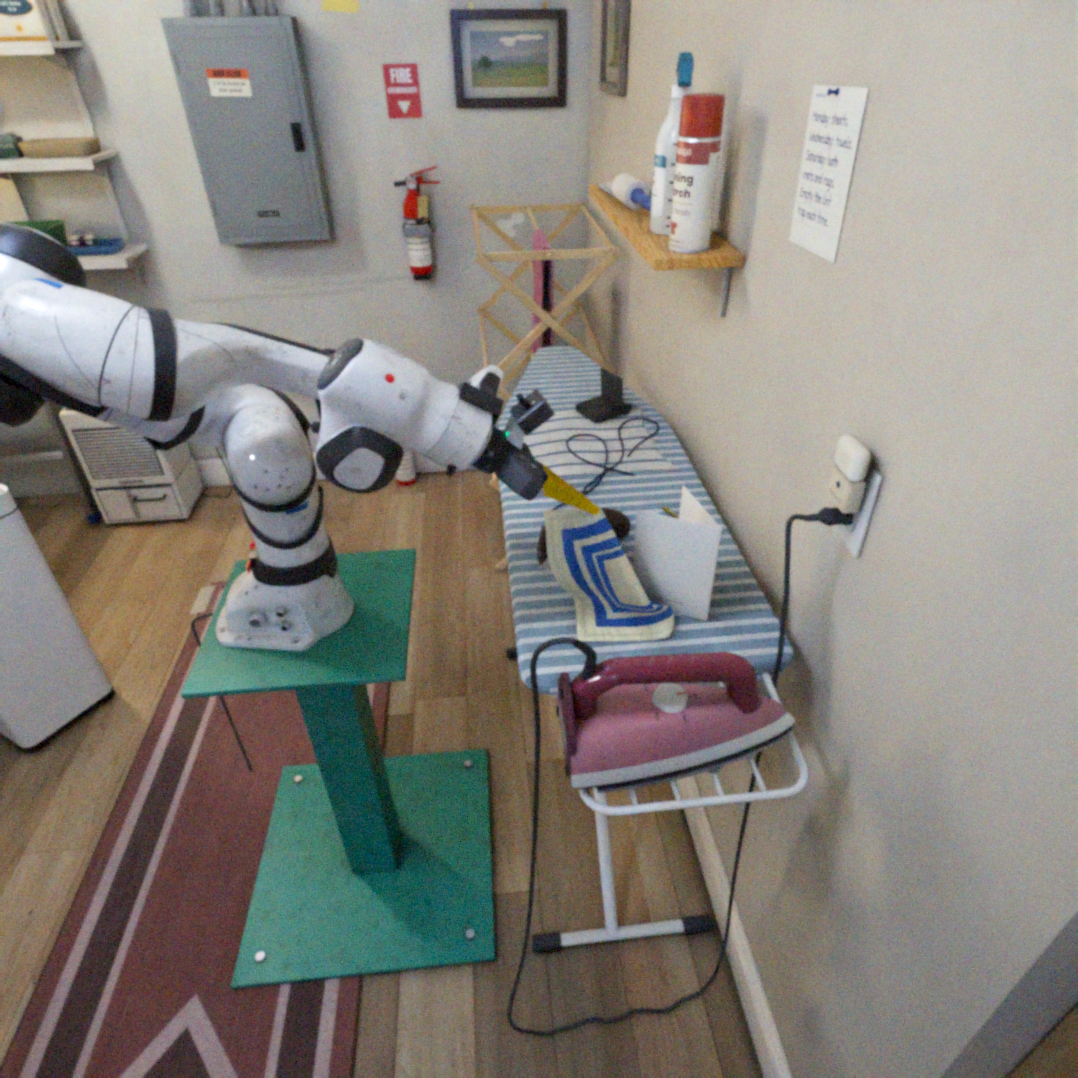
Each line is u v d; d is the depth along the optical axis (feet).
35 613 5.967
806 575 3.316
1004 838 2.115
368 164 7.969
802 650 3.420
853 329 2.747
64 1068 4.370
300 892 5.202
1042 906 1.983
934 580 2.359
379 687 6.873
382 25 7.265
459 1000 4.663
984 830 2.202
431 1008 4.627
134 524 9.260
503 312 9.084
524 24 7.366
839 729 3.103
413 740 6.378
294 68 7.116
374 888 5.219
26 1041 4.490
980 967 2.270
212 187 7.623
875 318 2.592
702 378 4.633
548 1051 4.424
